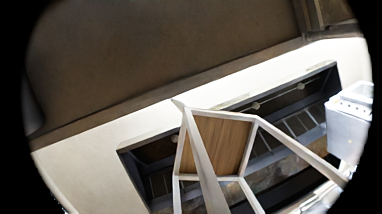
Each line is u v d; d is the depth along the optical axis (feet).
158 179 7.869
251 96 7.066
